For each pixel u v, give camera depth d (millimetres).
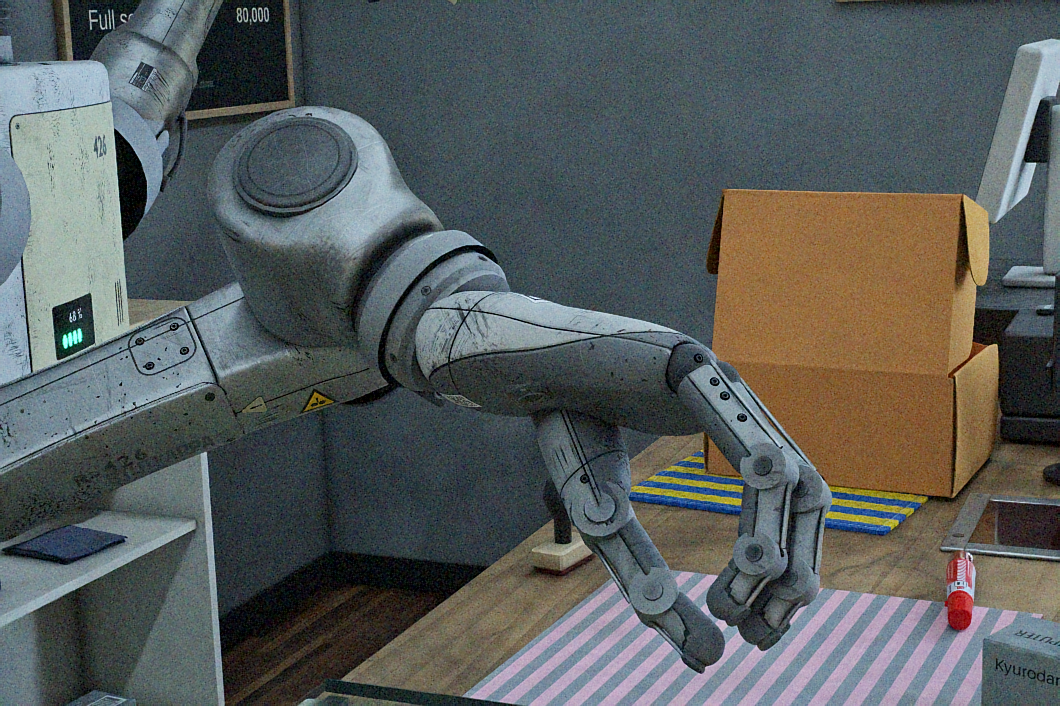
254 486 3946
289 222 654
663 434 640
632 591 610
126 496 3227
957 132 3500
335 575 4295
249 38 3806
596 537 621
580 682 1135
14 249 1147
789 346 1577
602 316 614
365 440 4193
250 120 3856
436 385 640
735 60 3650
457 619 1273
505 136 3891
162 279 3567
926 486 1538
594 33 3761
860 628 1218
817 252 1571
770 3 3597
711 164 3715
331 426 4223
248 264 670
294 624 4000
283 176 660
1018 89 1896
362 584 4269
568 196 3860
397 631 3932
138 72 1516
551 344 611
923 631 1208
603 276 3865
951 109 3496
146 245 3509
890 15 3506
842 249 1560
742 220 1606
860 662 1155
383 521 4218
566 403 639
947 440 1521
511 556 1418
